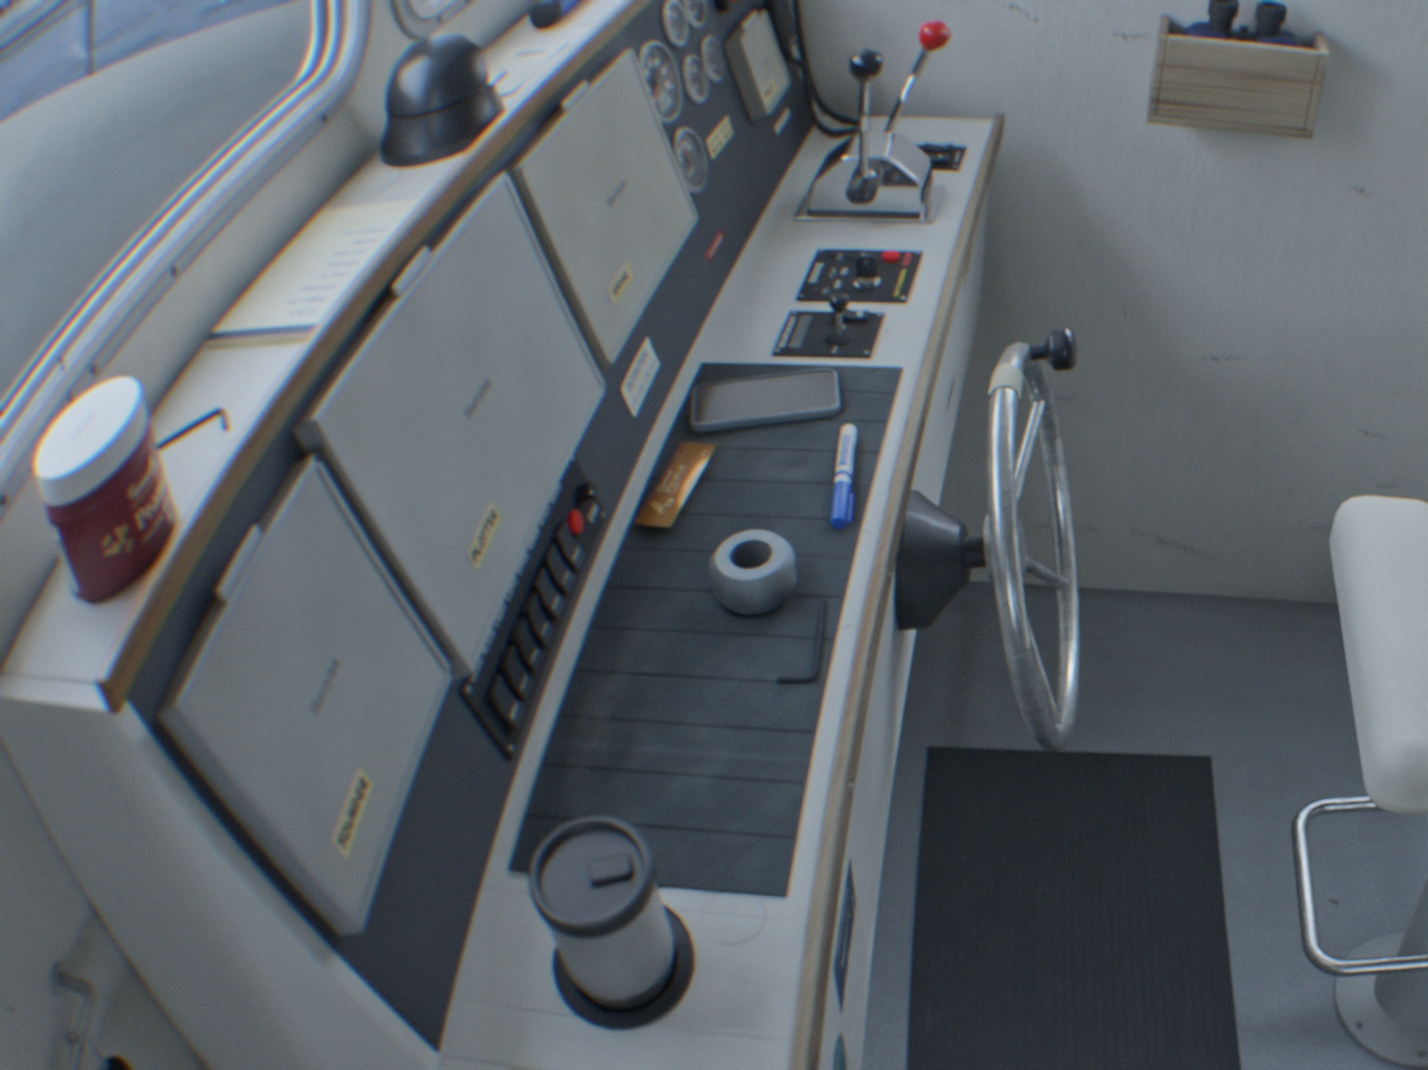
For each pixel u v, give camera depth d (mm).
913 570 1307
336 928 656
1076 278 2077
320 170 827
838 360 1338
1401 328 2209
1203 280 2107
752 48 1463
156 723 514
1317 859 2198
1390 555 1548
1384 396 2302
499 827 876
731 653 1037
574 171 1029
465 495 849
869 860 1210
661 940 803
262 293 724
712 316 1364
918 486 1440
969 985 1910
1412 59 1868
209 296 691
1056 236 2019
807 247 1491
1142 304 2126
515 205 928
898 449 1253
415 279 783
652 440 1204
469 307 861
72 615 498
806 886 909
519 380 935
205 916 596
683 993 826
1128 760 2259
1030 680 1229
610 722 964
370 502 728
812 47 1722
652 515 1115
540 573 968
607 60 1127
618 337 1111
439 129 883
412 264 780
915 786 2143
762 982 849
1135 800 2203
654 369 1226
